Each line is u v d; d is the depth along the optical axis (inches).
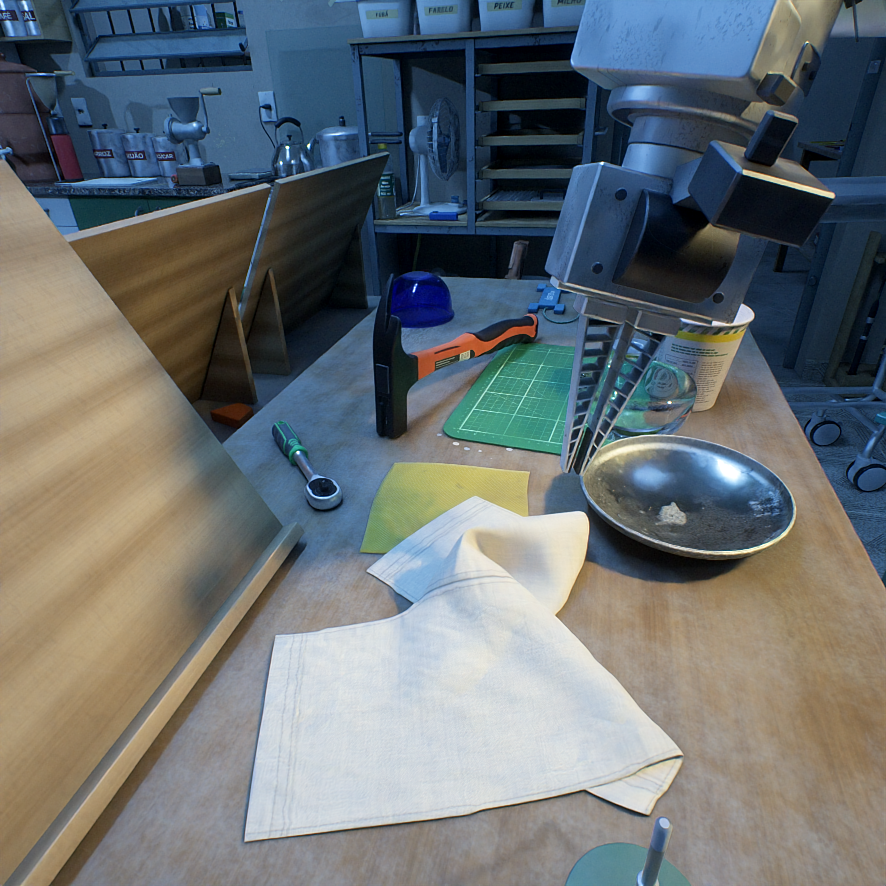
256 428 26.79
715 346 24.77
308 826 11.99
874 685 14.50
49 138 108.18
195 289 27.75
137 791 12.80
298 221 34.88
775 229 9.58
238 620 16.20
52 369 14.68
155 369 17.30
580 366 14.87
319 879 11.25
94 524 14.33
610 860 9.21
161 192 98.36
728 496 20.78
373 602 17.34
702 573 17.98
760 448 24.05
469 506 21.03
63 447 14.29
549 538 16.91
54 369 14.72
